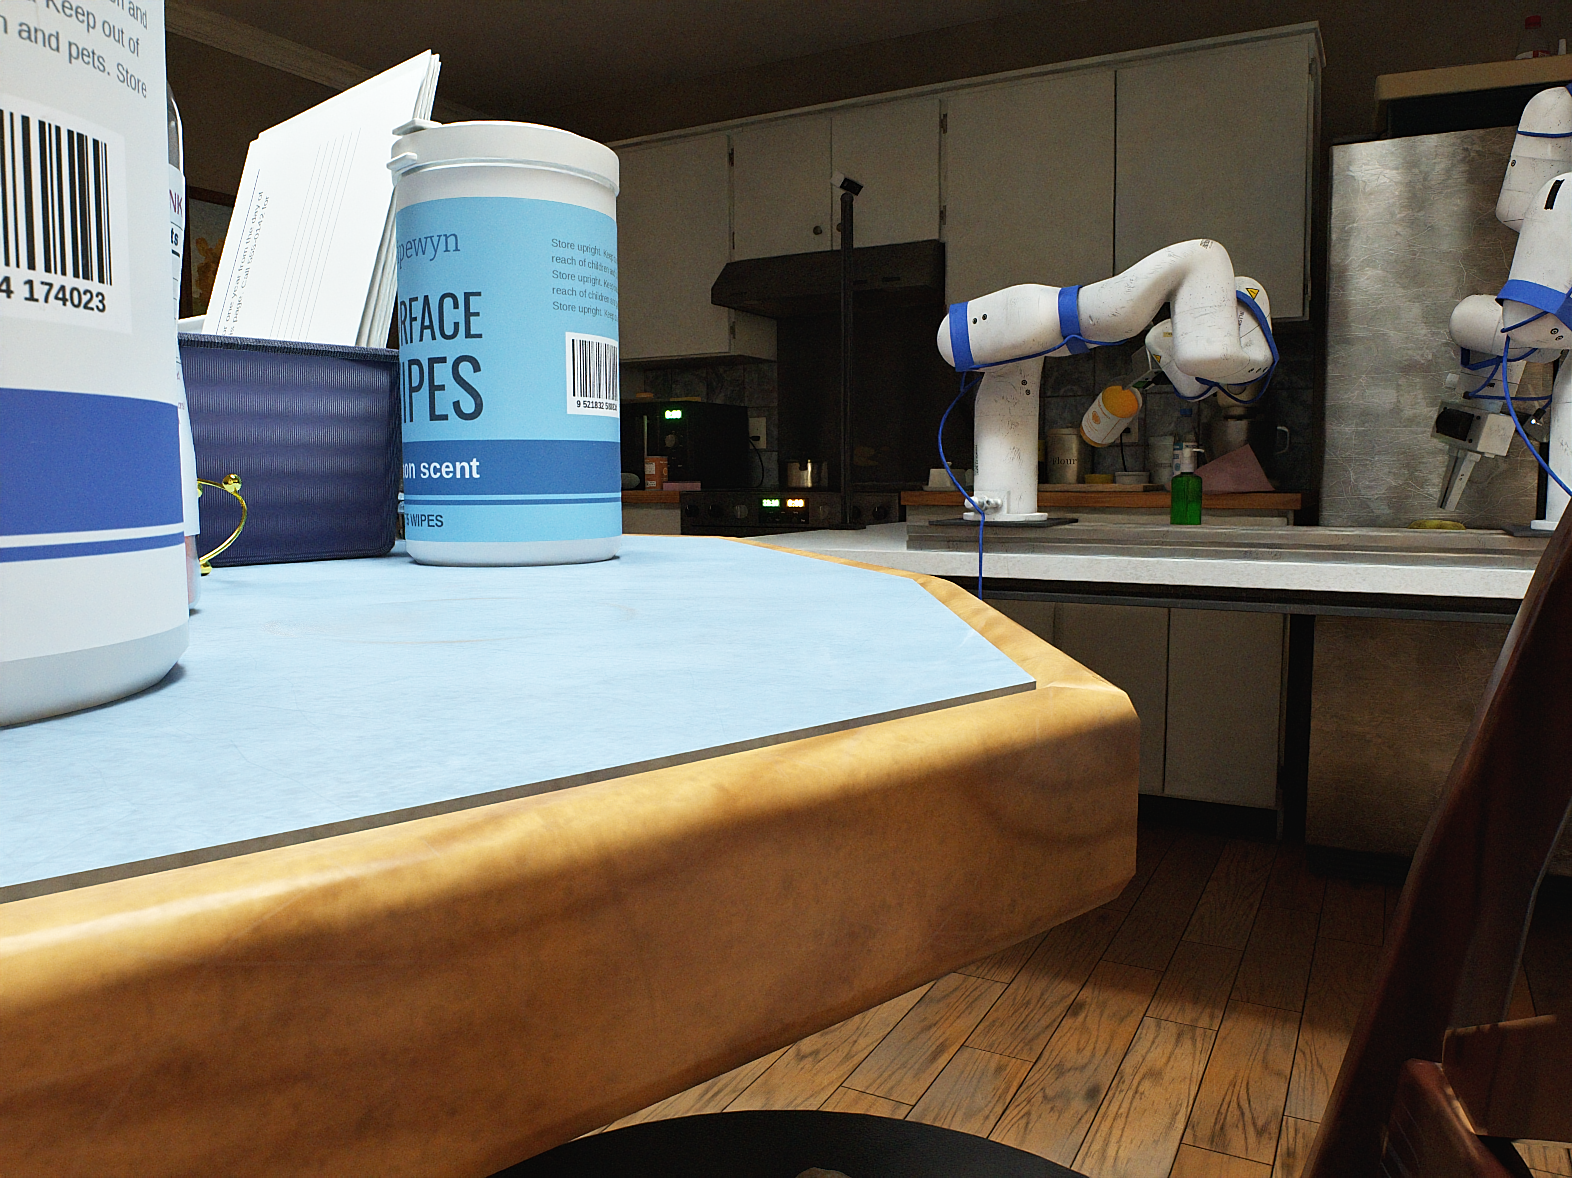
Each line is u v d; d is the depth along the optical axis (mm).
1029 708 206
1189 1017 1982
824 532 2273
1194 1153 1576
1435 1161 361
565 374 531
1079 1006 2031
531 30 3730
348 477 578
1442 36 3052
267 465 545
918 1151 506
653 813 148
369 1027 123
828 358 4030
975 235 3416
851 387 2367
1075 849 211
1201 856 2828
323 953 119
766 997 162
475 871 131
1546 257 1268
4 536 185
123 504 208
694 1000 153
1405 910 398
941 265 3479
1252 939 2314
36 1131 101
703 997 154
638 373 4397
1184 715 2948
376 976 123
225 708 206
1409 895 397
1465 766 385
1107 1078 1783
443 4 3506
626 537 781
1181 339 1474
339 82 4008
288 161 716
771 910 161
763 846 159
